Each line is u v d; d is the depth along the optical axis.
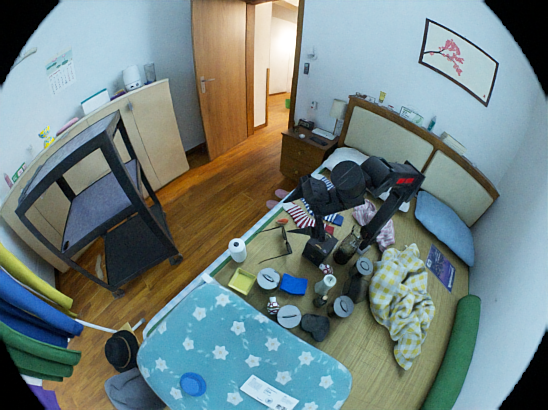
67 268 0.832
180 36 1.001
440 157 0.780
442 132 0.793
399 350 0.386
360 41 0.779
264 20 1.333
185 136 1.934
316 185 0.315
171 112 1.269
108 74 0.717
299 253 0.729
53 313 0.144
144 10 0.472
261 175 1.868
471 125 0.547
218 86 1.489
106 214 0.607
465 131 0.618
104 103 0.774
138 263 0.932
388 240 0.764
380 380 0.351
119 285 0.820
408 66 0.679
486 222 0.611
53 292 0.198
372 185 0.324
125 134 0.786
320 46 1.008
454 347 0.286
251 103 2.132
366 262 0.592
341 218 0.852
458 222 0.719
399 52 0.647
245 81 1.766
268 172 1.908
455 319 0.409
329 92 1.289
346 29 0.760
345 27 0.750
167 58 1.098
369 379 0.365
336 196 0.349
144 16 0.533
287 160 1.634
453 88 0.511
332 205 0.356
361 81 1.033
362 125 1.104
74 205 0.631
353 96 1.037
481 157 0.585
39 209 0.462
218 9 0.799
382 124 0.988
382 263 0.623
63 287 0.738
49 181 0.254
